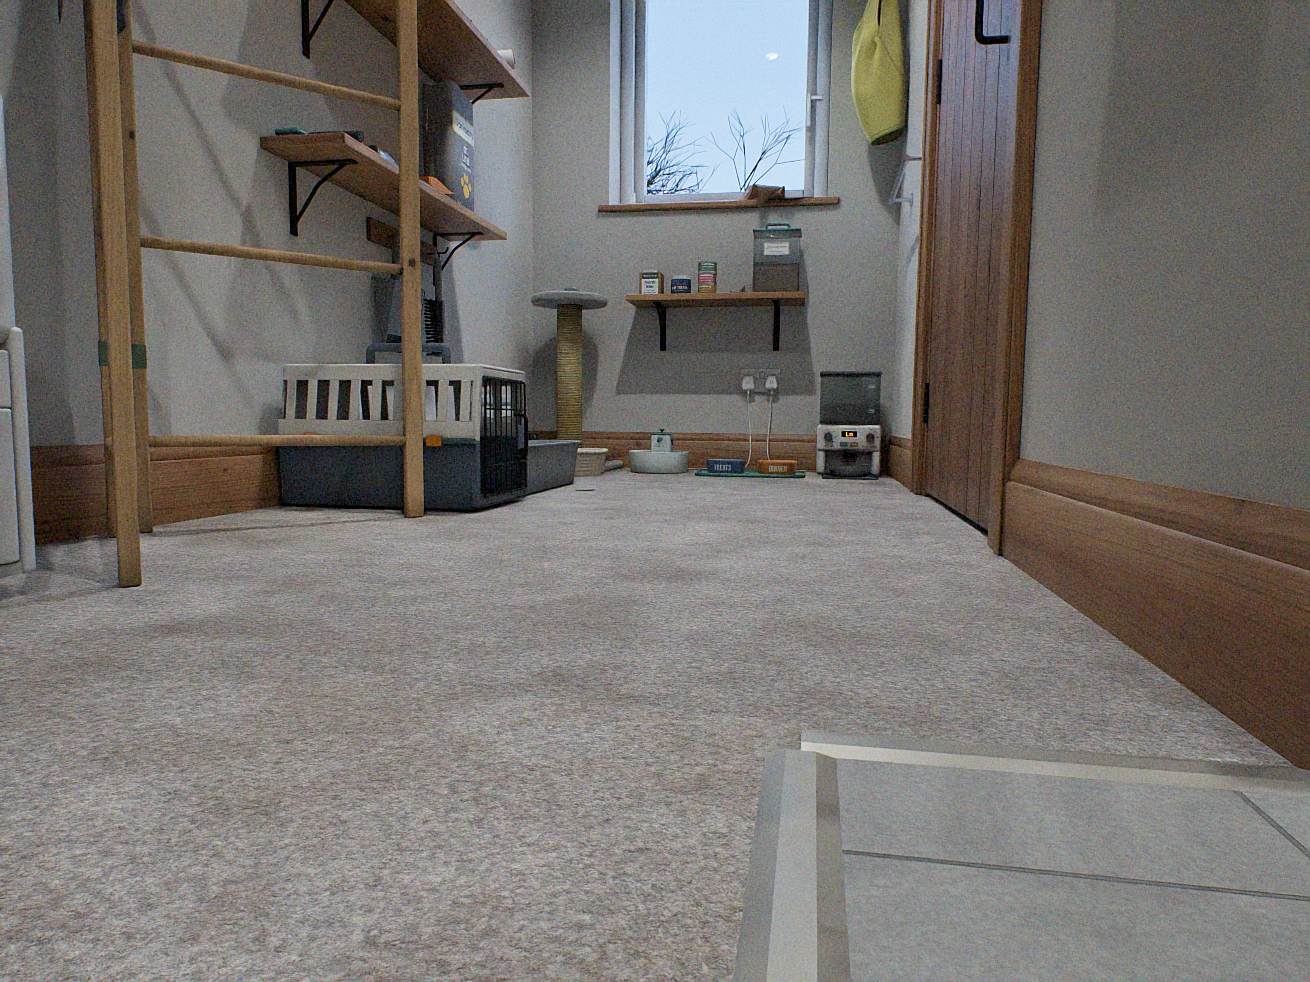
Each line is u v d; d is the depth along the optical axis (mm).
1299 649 448
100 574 945
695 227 3063
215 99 1498
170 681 570
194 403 1467
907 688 573
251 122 1594
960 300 1632
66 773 422
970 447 1486
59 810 383
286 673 590
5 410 800
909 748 459
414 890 322
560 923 302
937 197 1990
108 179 837
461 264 2551
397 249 2071
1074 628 746
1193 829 377
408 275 1470
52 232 1186
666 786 415
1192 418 623
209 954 282
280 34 1672
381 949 286
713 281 2913
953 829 375
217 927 297
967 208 1582
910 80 2698
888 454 2913
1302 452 482
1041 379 1040
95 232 1180
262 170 1629
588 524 1444
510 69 2283
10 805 387
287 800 395
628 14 3208
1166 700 554
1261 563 490
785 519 1550
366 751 454
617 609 801
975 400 1452
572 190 3133
